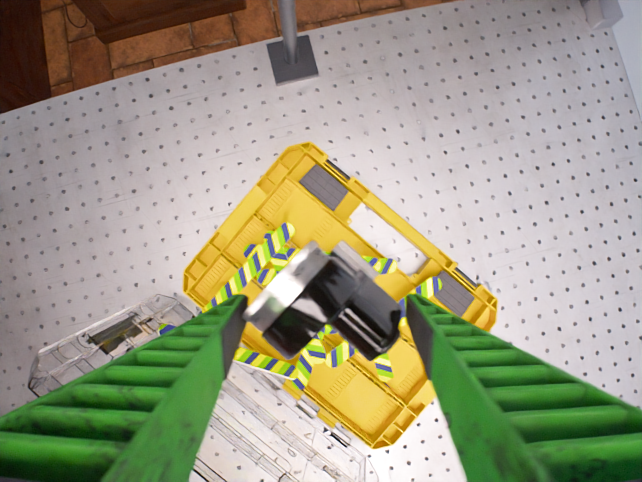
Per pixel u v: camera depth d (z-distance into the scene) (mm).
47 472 73
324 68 607
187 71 604
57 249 596
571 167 607
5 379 583
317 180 578
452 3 614
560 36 615
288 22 483
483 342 124
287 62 594
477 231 601
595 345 598
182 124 601
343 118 605
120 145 599
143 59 1365
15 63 1168
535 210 604
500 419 80
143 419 82
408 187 602
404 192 602
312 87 606
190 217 596
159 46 1367
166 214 596
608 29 617
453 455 589
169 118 601
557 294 600
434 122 607
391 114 606
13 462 73
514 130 608
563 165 607
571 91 612
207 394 117
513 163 606
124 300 591
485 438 86
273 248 561
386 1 1384
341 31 610
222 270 591
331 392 587
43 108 600
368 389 587
